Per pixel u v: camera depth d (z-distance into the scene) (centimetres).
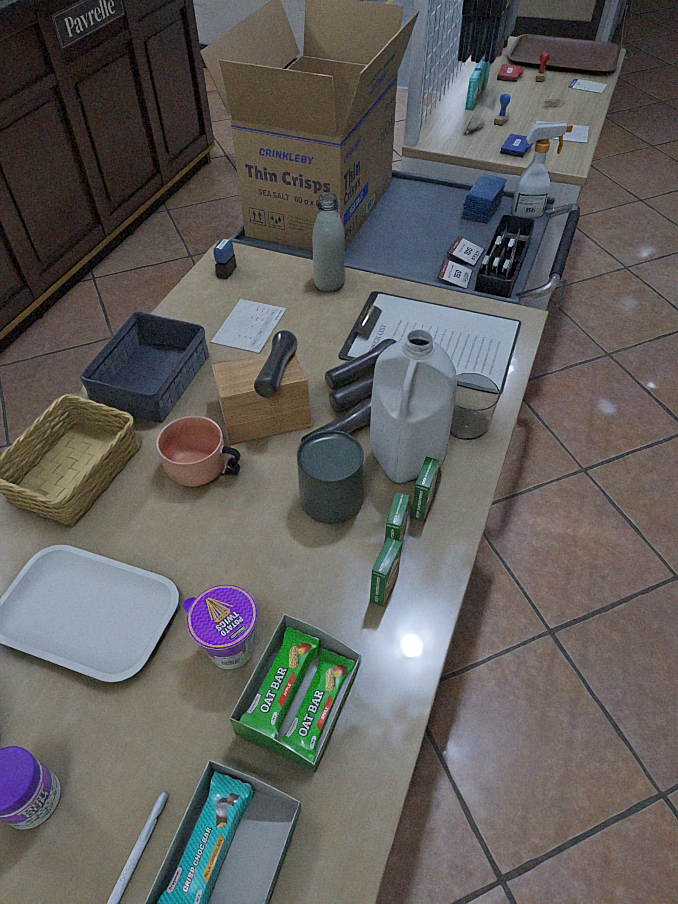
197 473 103.4
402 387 95.8
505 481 221.5
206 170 364.0
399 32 141.0
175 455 110.7
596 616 189.5
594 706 173.0
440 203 174.7
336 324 134.4
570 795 159.5
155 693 85.7
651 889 147.4
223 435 114.8
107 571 96.1
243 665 88.0
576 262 303.8
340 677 85.3
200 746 81.4
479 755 165.4
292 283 143.7
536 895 146.7
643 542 205.5
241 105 139.4
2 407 246.5
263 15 153.3
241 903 70.8
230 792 74.5
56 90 252.0
